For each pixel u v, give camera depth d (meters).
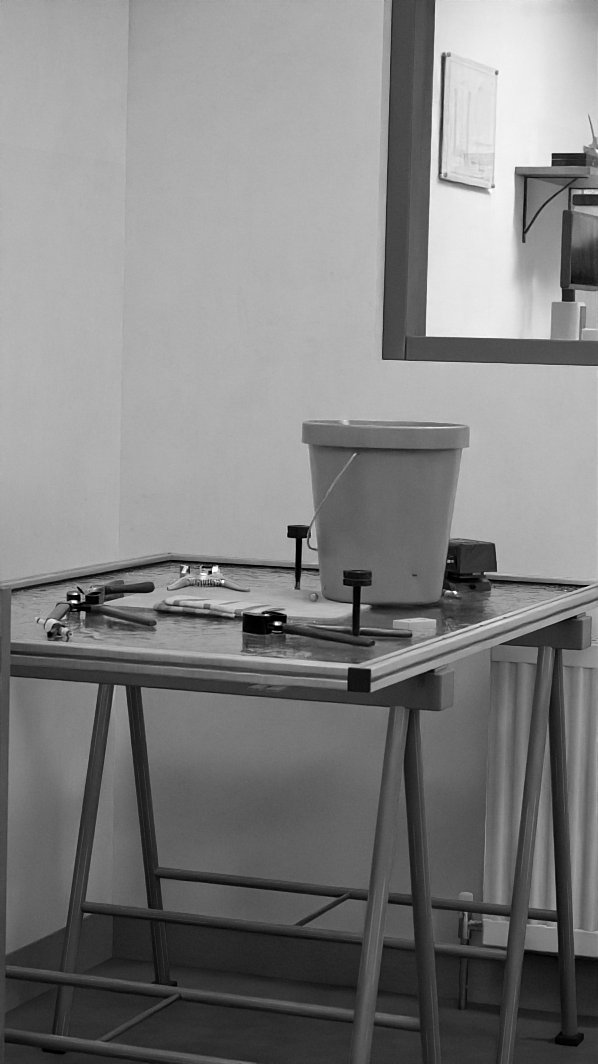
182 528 4.625
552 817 4.301
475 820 4.457
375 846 3.243
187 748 4.652
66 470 4.453
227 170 4.545
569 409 4.344
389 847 3.239
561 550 4.366
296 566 4.160
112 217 4.575
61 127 4.363
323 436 3.787
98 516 4.587
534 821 3.904
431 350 4.469
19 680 4.325
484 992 4.466
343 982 4.563
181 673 3.107
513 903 3.885
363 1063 3.191
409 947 3.931
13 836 4.335
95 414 4.552
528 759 3.924
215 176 4.554
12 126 4.193
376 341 4.474
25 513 4.313
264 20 4.500
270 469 4.554
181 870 4.404
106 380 4.588
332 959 4.568
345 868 4.553
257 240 4.533
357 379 4.481
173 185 4.586
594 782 4.270
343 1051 4.146
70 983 3.668
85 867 4.148
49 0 4.295
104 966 4.659
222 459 4.587
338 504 3.799
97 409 4.559
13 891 4.346
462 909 4.214
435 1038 3.474
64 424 4.436
